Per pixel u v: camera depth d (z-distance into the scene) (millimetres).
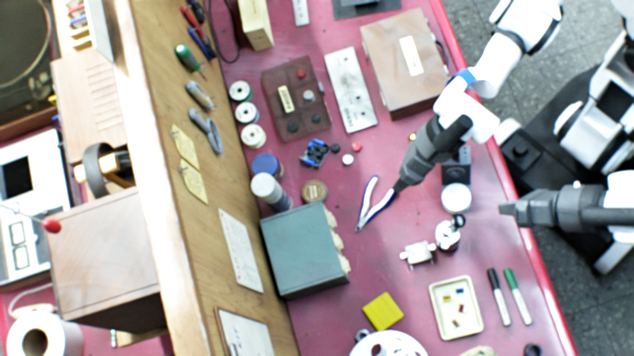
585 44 2687
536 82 2681
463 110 1455
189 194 1249
